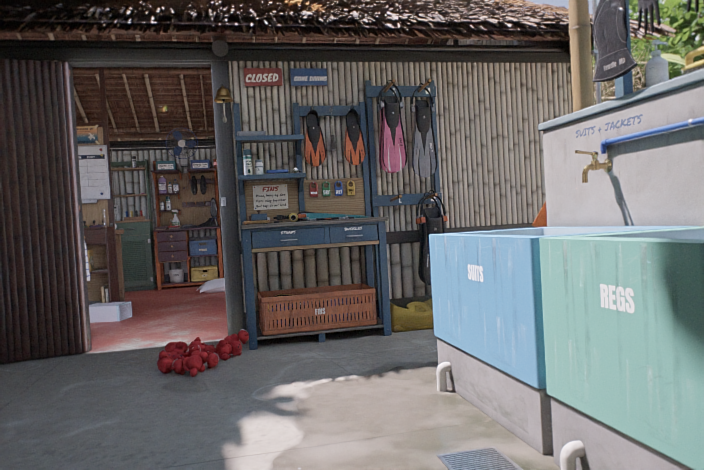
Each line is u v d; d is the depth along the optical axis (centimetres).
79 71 656.0
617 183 223.1
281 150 404.7
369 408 227.1
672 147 194.6
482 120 429.8
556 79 443.5
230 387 268.7
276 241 350.5
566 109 445.3
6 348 347.4
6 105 347.4
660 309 121.0
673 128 190.7
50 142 357.3
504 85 433.8
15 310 349.2
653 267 122.2
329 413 224.0
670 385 119.6
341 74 405.5
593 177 237.4
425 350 320.6
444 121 424.0
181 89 723.1
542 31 400.1
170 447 198.2
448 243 235.9
